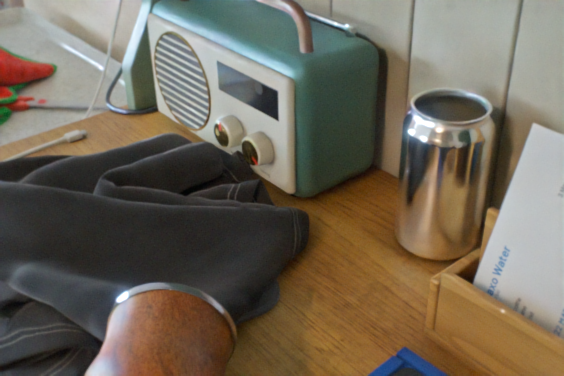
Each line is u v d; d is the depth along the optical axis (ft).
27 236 1.624
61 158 2.111
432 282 1.485
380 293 1.695
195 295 1.335
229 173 2.070
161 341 1.220
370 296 1.687
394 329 1.591
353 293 1.698
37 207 1.662
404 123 1.676
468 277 1.546
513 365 1.382
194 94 2.196
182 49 2.155
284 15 2.119
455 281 1.430
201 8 2.192
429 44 1.849
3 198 1.669
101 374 1.189
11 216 1.648
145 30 2.453
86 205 1.691
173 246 1.713
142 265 1.665
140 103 2.561
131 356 1.187
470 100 1.713
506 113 1.735
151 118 2.519
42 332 1.488
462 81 1.806
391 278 1.742
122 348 1.210
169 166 1.939
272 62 1.864
